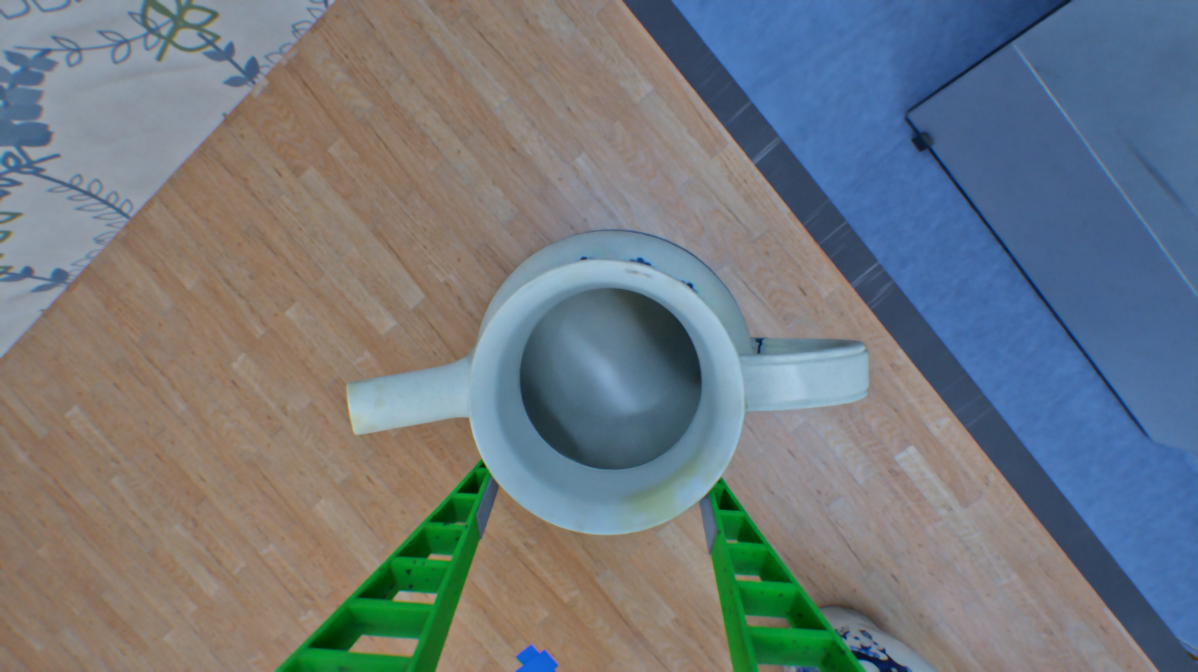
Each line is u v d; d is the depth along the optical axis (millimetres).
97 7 250
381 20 338
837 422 352
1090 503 1118
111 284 376
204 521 397
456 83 340
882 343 343
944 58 1022
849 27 1026
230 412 383
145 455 393
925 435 349
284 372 376
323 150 352
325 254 362
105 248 373
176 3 274
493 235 352
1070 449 1106
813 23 1030
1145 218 758
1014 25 1005
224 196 361
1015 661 366
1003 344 1087
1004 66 779
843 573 366
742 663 116
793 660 124
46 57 253
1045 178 855
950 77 1026
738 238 341
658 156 337
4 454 401
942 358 345
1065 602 358
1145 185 725
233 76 333
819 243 340
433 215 353
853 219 1074
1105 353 1017
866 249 339
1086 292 950
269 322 372
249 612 405
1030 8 999
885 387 347
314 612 401
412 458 378
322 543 392
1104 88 682
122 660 419
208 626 409
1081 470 1110
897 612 367
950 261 1072
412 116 345
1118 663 361
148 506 399
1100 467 1106
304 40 343
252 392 380
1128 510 1114
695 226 342
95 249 370
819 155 1062
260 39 325
